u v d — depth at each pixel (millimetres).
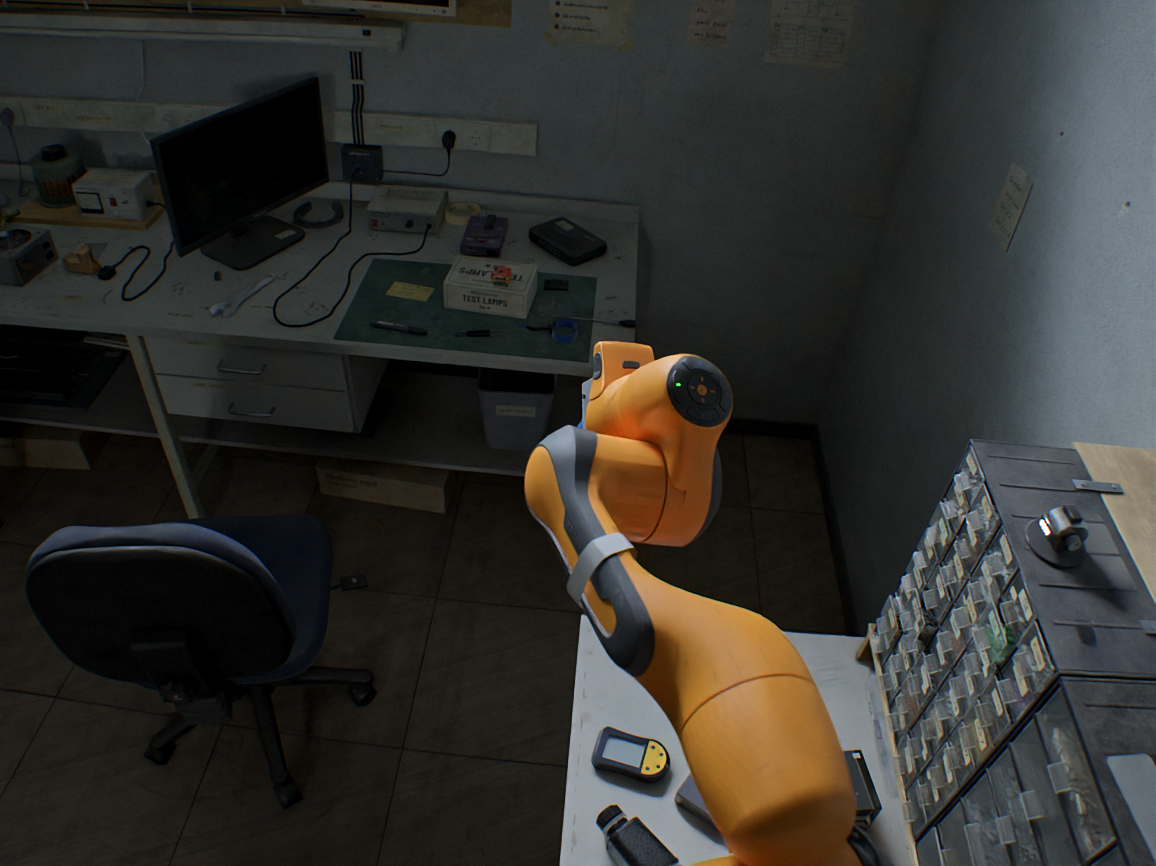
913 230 2093
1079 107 1327
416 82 2177
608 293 2086
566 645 2205
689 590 2373
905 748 1102
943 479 1784
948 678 1012
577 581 678
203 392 2012
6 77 2202
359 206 2347
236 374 1967
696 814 1134
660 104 2180
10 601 2142
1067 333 1330
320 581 1758
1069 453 1016
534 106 2205
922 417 1938
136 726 1914
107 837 1709
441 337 1894
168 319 1884
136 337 1912
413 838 1782
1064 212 1362
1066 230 1353
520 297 1935
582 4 2020
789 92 2132
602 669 1316
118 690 1980
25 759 1819
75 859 1666
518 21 2058
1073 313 1315
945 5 1945
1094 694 748
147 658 1331
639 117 2207
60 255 2067
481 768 1924
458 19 2045
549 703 2070
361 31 2025
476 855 1765
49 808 1741
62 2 2044
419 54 2127
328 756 1911
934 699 1049
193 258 2090
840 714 1277
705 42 2061
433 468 2500
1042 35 1462
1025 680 867
